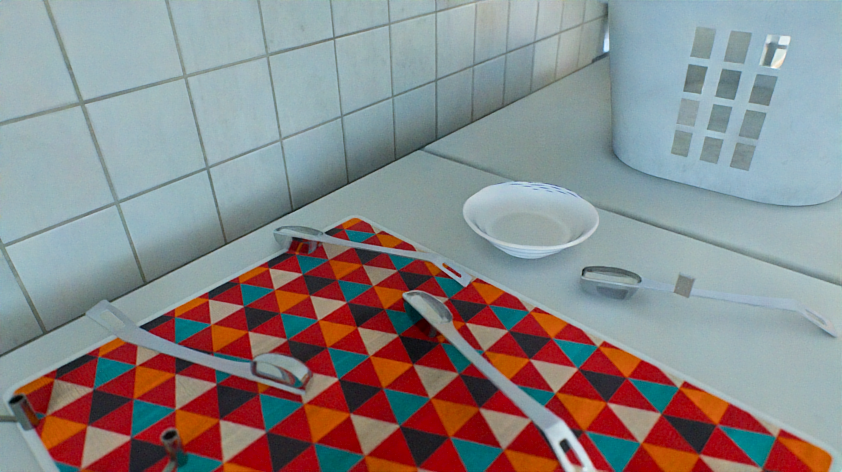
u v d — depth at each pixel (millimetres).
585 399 412
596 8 1342
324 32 740
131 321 486
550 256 576
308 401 414
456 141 836
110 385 431
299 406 410
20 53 492
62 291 590
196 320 494
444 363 445
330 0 732
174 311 505
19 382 435
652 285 498
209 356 453
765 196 654
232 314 500
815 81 558
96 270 610
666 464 365
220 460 373
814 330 475
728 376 433
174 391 425
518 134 855
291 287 532
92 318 472
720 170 667
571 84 1060
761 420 393
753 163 639
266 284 537
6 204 523
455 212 656
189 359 451
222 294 525
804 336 469
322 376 435
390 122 903
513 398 384
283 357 426
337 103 800
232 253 590
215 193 695
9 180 518
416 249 584
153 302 523
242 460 373
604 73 1117
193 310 506
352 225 627
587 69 1142
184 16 591
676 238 600
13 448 388
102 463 372
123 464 372
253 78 681
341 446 381
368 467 367
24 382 435
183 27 594
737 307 502
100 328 493
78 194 569
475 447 378
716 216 638
